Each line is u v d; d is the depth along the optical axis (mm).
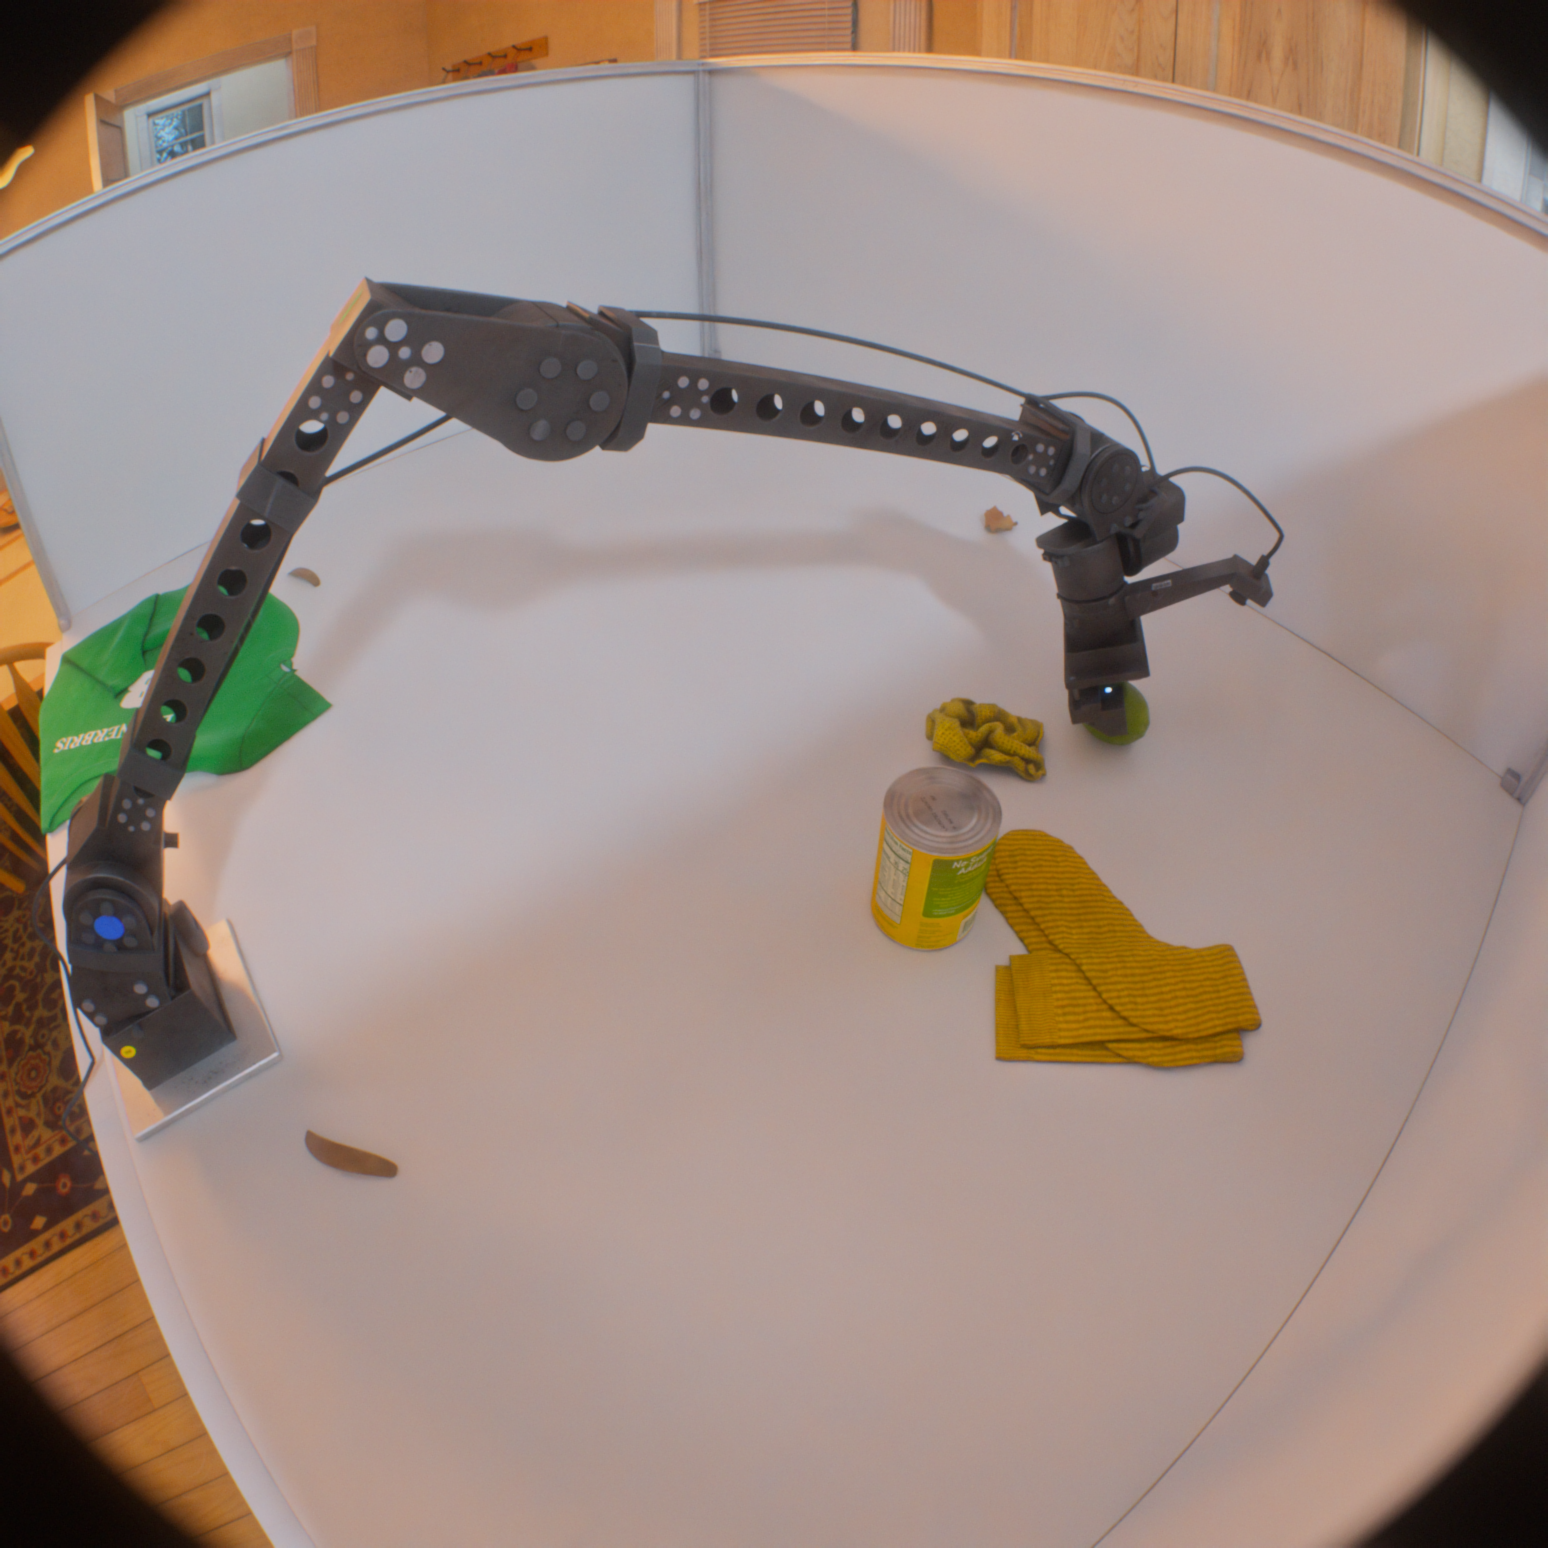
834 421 464
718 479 1107
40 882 1169
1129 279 832
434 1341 388
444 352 322
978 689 800
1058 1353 389
